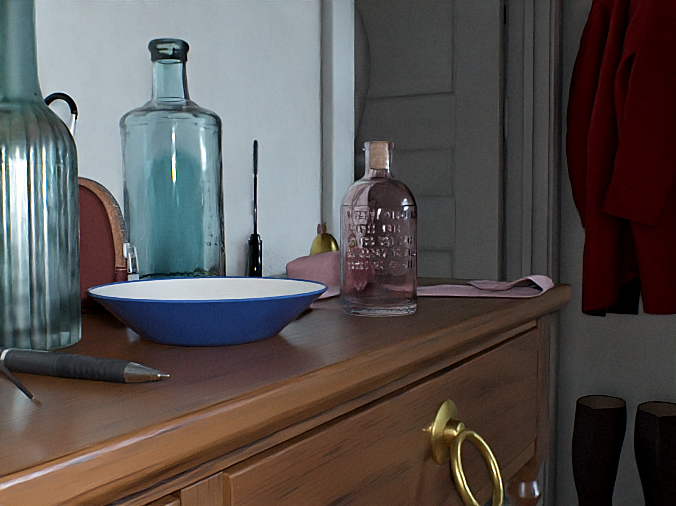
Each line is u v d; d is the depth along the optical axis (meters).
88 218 0.483
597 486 1.676
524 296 0.575
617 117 1.608
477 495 0.539
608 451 1.664
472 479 0.523
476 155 1.822
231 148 0.758
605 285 1.637
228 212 0.757
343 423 0.365
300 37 0.860
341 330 0.421
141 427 0.231
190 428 0.246
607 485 1.681
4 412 0.247
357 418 0.377
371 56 1.953
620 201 1.582
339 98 0.908
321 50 0.900
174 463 0.241
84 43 0.595
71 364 0.293
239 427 0.268
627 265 1.732
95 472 0.212
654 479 1.600
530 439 0.645
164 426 0.236
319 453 0.346
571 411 1.851
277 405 0.288
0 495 0.186
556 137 1.788
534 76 1.785
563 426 1.863
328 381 0.321
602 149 1.625
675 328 1.717
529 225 1.797
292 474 0.327
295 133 0.857
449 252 1.880
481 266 1.830
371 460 0.391
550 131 1.779
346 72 0.921
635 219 1.566
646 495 1.640
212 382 0.292
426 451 0.453
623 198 1.578
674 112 1.543
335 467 0.359
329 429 0.354
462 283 0.700
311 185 0.889
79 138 0.594
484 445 0.483
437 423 0.460
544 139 1.780
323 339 0.391
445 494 0.481
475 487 0.529
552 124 1.776
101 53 0.611
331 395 0.323
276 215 0.829
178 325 0.354
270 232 0.820
